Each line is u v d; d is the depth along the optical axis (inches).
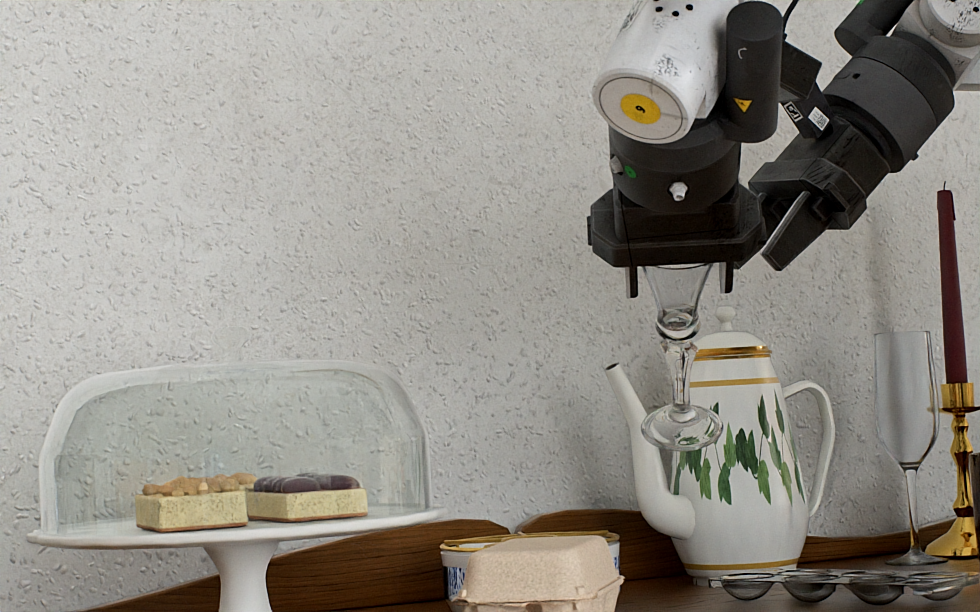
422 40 68.05
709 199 49.48
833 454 74.11
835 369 74.41
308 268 65.70
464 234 68.23
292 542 64.81
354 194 66.59
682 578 68.67
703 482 64.84
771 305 73.39
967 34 57.23
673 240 51.75
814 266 74.33
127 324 62.96
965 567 66.96
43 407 61.64
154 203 63.61
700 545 64.88
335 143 66.42
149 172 63.61
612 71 44.91
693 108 45.12
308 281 65.67
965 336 77.12
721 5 46.25
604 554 53.77
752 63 45.48
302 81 66.07
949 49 58.12
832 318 74.51
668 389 71.26
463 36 68.73
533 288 69.22
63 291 62.16
